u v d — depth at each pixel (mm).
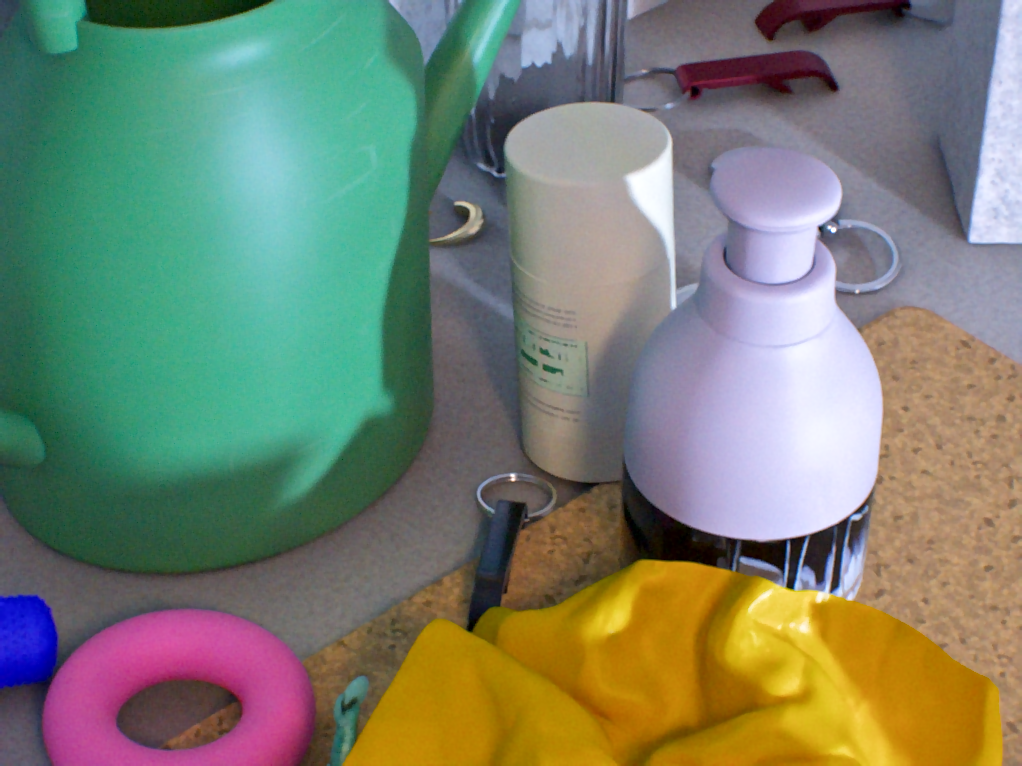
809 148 978
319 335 761
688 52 1029
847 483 725
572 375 801
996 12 882
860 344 727
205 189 715
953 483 826
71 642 771
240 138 717
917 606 782
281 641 743
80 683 724
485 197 951
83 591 788
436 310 898
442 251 925
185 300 732
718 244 714
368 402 792
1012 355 884
